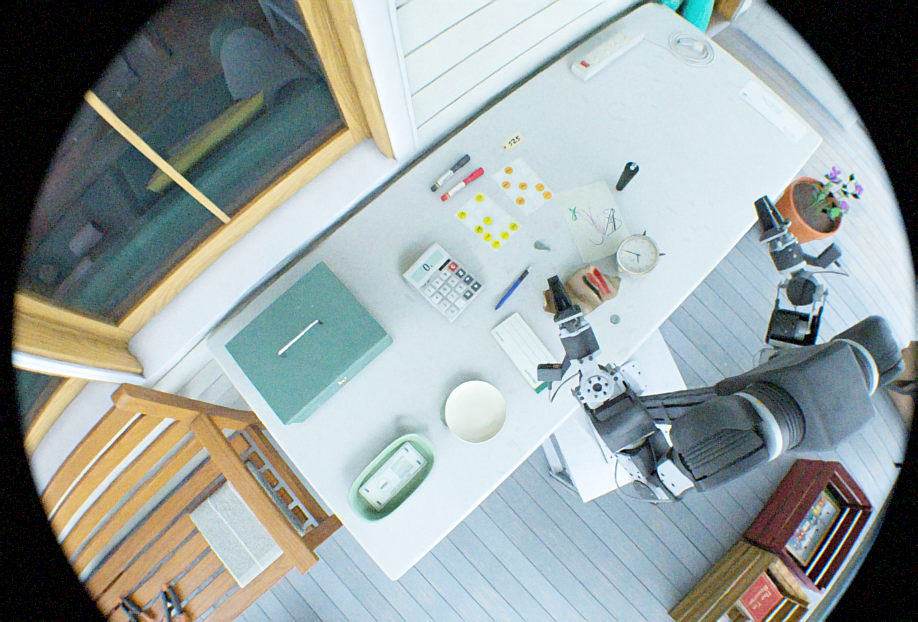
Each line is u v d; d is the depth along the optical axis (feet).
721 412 1.520
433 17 2.448
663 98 3.606
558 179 3.428
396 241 3.325
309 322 2.888
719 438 1.501
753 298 5.724
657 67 3.685
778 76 6.603
